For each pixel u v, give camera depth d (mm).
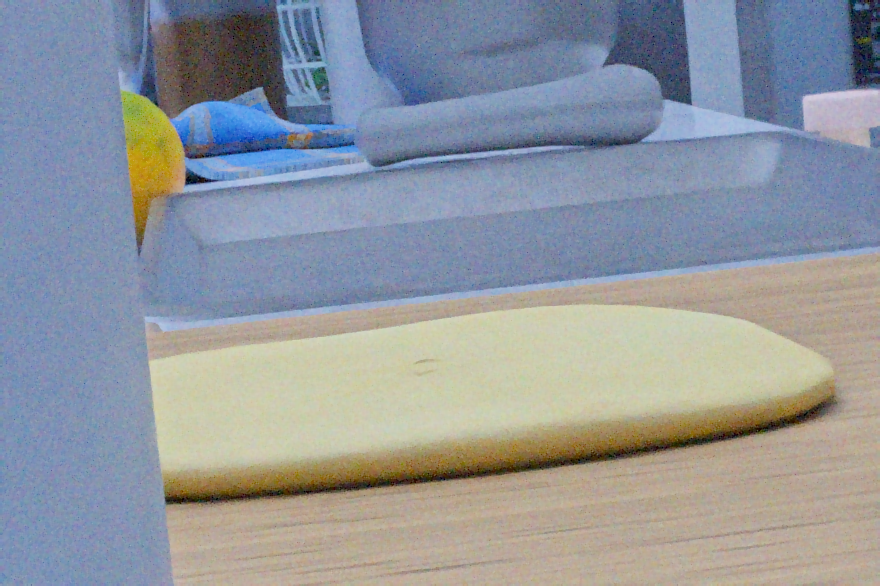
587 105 1234
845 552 271
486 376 367
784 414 344
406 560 288
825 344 409
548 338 397
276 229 954
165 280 719
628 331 398
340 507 321
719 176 970
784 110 4219
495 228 914
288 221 955
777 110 3074
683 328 395
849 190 854
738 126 1312
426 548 293
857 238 623
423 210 959
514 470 333
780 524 287
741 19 3027
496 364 379
